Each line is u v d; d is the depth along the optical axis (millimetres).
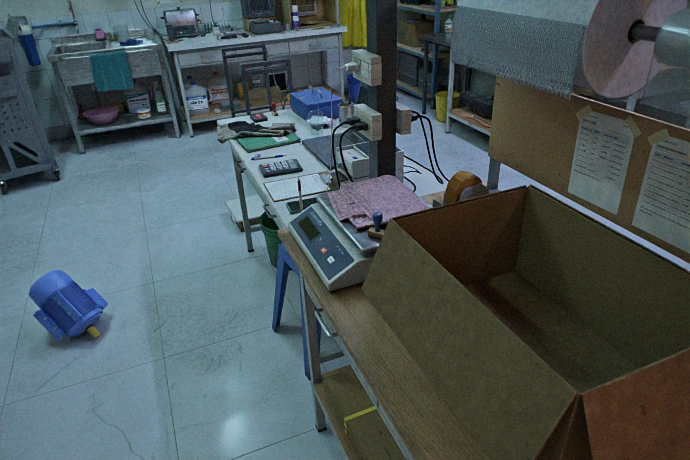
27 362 2136
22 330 2320
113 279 2647
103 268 2743
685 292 787
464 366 744
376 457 1336
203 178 3745
